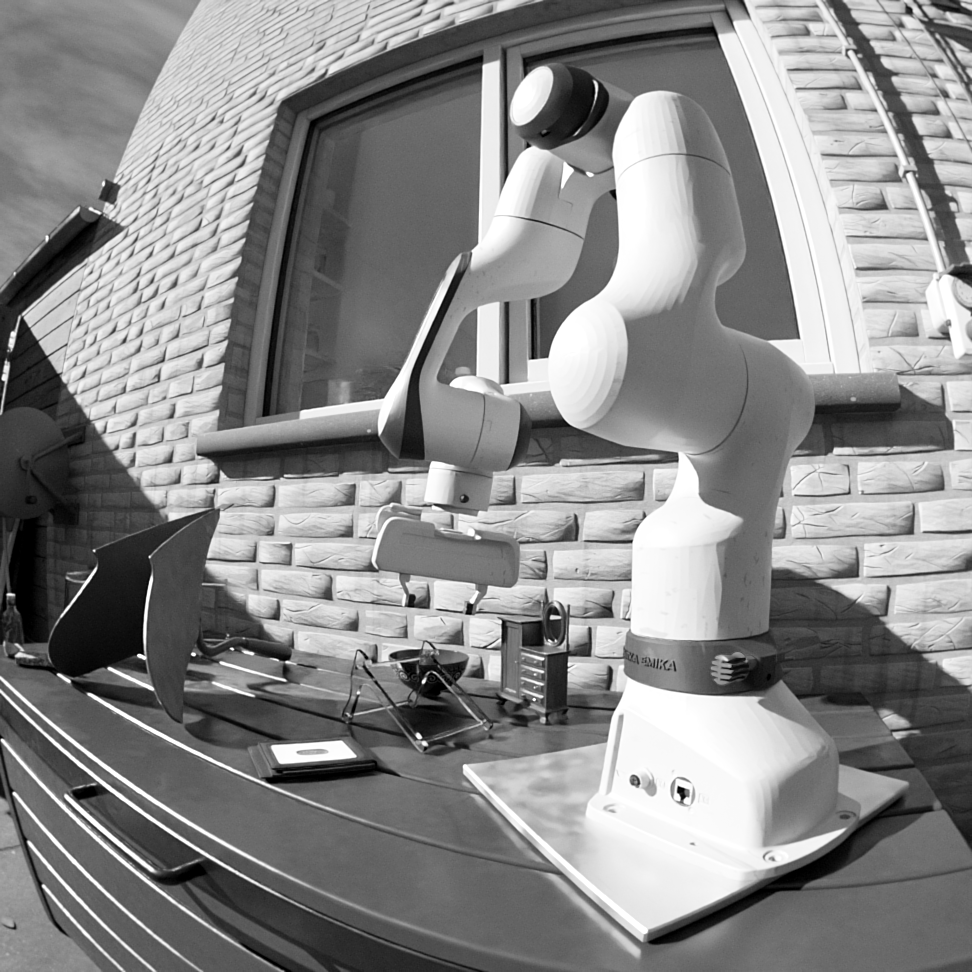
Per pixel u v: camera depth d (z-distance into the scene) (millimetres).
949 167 649
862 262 737
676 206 392
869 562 709
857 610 709
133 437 1503
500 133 1158
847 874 237
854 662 702
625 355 347
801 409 415
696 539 372
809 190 854
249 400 1392
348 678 844
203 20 1967
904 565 682
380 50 1263
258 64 1550
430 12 1213
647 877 273
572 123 458
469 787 454
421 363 634
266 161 1411
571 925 243
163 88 1947
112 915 438
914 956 134
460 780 468
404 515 768
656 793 345
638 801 359
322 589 1121
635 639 398
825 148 764
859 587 711
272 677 817
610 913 246
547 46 1153
